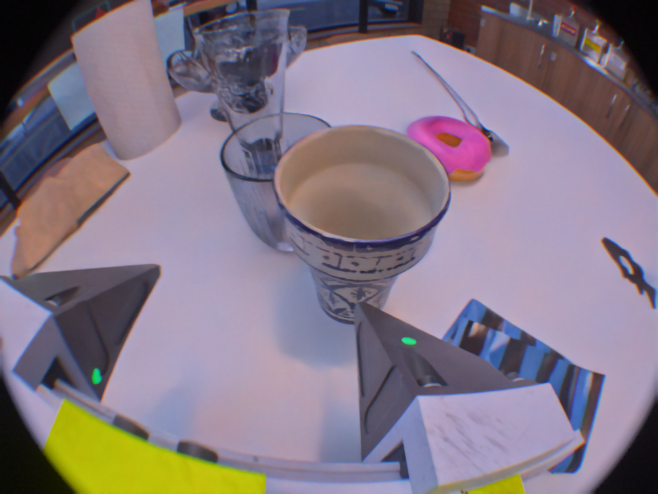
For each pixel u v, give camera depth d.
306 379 0.186
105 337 0.065
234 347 0.198
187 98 0.441
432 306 0.216
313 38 1.308
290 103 0.396
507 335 0.181
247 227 0.261
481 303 0.200
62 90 0.469
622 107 0.765
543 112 0.440
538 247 0.247
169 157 0.332
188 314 0.212
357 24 1.497
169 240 0.254
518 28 1.043
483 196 0.285
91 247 0.250
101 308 0.063
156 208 0.279
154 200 0.287
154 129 0.328
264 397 0.178
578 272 0.228
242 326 0.208
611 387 0.151
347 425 0.167
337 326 0.209
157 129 0.332
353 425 0.167
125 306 0.078
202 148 0.338
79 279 0.065
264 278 0.231
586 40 0.787
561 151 0.357
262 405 0.175
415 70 0.491
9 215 0.664
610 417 0.133
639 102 0.629
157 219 0.270
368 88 0.427
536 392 0.052
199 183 0.299
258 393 0.179
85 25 0.523
